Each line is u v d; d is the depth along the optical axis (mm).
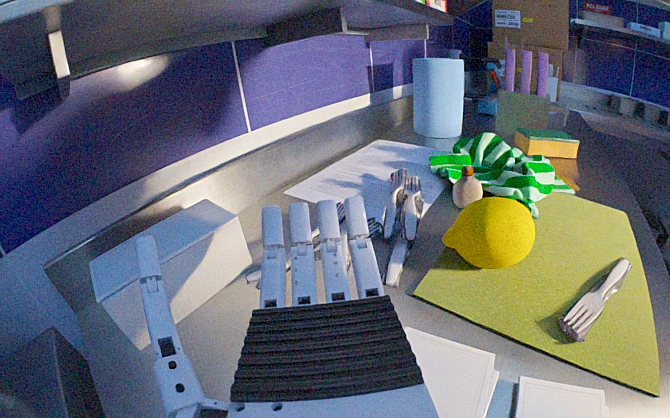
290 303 273
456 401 157
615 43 967
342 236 320
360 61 681
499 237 229
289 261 299
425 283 267
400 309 248
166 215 353
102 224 334
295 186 506
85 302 281
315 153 553
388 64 789
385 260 310
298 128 585
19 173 226
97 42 200
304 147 525
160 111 360
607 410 108
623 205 312
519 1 1029
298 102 563
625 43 912
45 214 265
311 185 501
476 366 176
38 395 167
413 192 407
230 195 428
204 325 256
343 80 651
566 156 491
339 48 607
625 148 1208
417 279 277
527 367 168
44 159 249
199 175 442
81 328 252
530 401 139
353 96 699
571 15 1098
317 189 484
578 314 184
